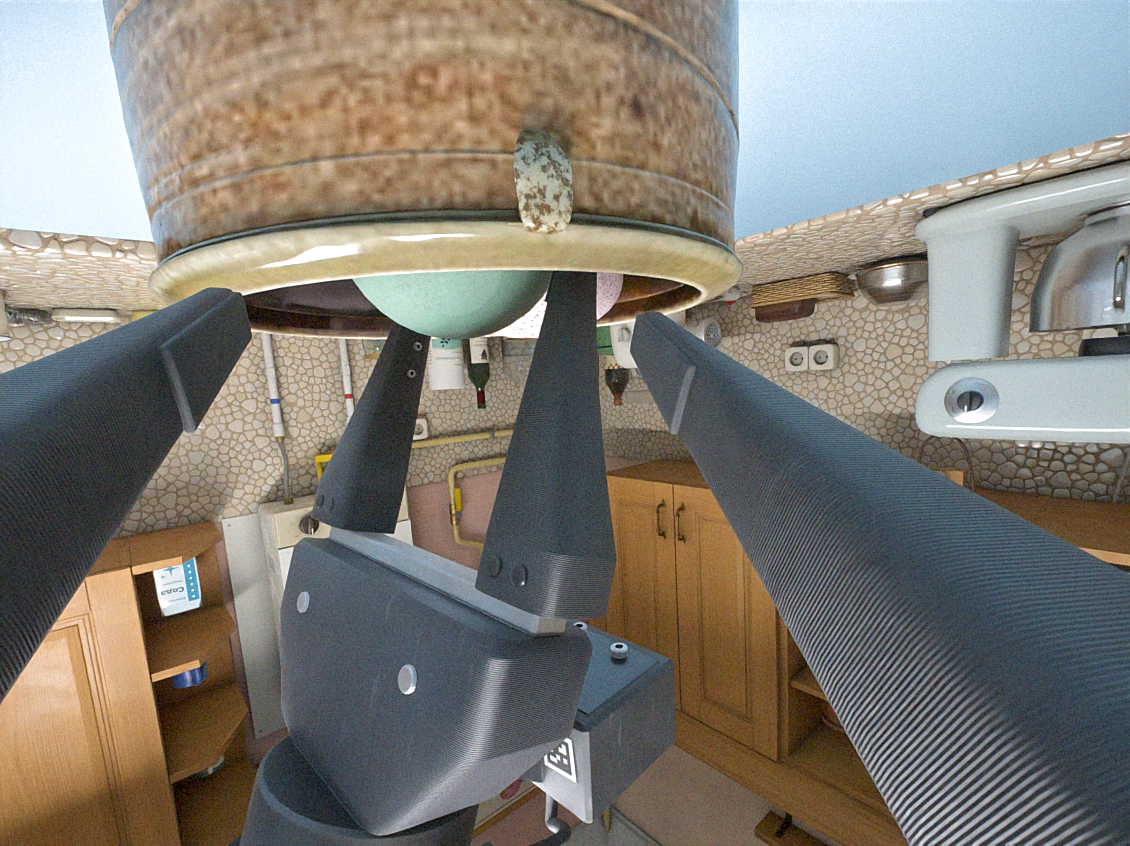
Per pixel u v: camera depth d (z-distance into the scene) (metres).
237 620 1.464
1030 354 1.150
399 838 0.114
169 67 0.097
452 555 1.908
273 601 1.478
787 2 0.294
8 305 1.074
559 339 0.115
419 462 1.791
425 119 0.091
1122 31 0.341
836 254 1.078
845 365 1.439
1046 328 0.728
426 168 0.092
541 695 0.106
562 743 0.153
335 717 0.126
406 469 0.173
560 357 0.114
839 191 0.625
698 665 1.531
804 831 1.739
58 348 1.204
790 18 0.308
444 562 0.137
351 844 0.111
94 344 0.052
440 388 1.638
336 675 0.129
